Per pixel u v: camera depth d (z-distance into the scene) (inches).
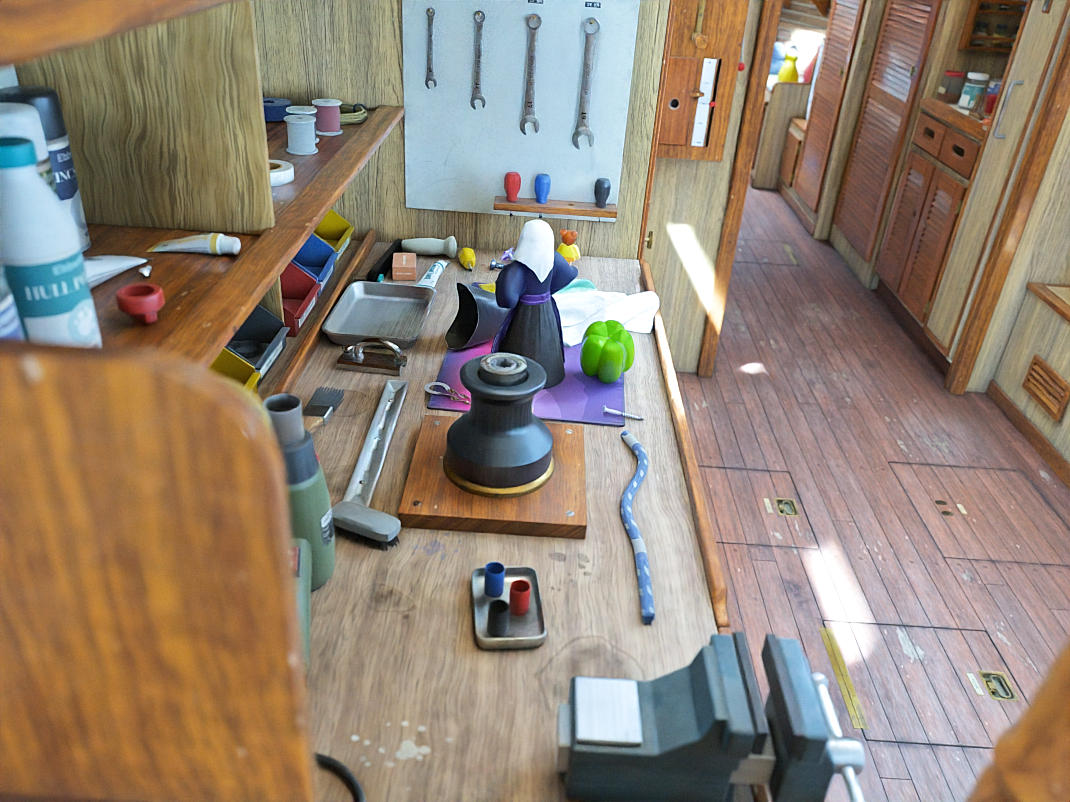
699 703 26.04
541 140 65.90
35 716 15.31
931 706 75.93
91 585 13.65
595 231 69.87
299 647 14.71
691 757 25.64
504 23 61.75
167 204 39.76
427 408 48.14
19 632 14.24
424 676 31.58
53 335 26.25
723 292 120.48
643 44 62.55
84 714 15.24
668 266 120.19
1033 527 100.09
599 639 33.72
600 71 63.23
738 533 95.61
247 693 14.84
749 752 24.72
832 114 178.39
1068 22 104.43
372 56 63.49
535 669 32.20
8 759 15.95
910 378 131.46
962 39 138.03
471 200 68.46
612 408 49.11
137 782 16.19
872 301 157.69
